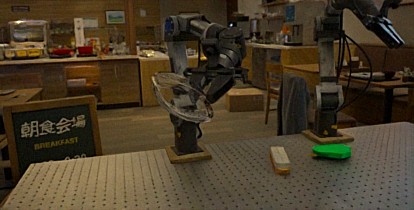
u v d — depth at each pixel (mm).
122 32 9706
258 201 800
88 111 1869
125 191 870
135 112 5119
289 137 1262
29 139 1724
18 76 3601
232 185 886
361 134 1272
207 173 965
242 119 4537
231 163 1032
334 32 1199
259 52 6592
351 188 850
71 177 966
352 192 829
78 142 1832
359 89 4149
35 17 9056
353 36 4954
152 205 796
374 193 821
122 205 800
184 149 1080
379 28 905
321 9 5510
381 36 898
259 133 3905
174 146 1146
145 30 9861
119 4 9541
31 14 9018
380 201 786
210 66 741
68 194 863
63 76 5065
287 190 850
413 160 1014
